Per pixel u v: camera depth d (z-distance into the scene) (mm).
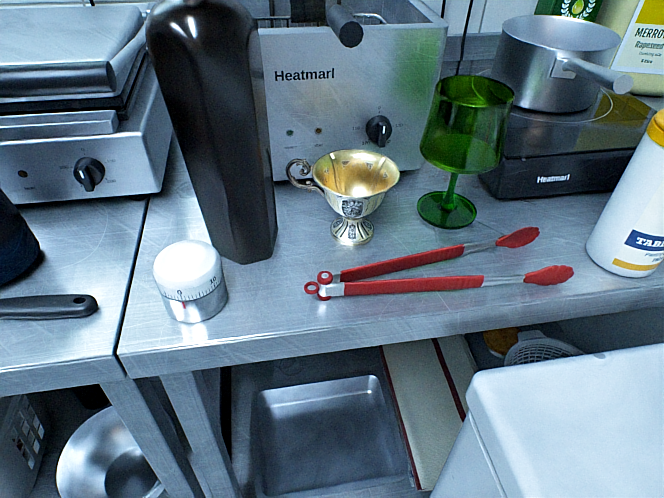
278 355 452
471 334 1289
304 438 1055
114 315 440
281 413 1100
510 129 602
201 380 554
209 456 644
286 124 536
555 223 557
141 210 563
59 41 508
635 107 658
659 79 813
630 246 465
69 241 518
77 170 491
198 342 418
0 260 441
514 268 497
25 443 925
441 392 1099
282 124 535
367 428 1076
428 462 971
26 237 466
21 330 425
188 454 1026
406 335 467
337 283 444
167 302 419
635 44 782
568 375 455
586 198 598
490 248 521
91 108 511
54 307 427
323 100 524
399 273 489
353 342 459
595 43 672
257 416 1028
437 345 1198
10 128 475
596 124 616
